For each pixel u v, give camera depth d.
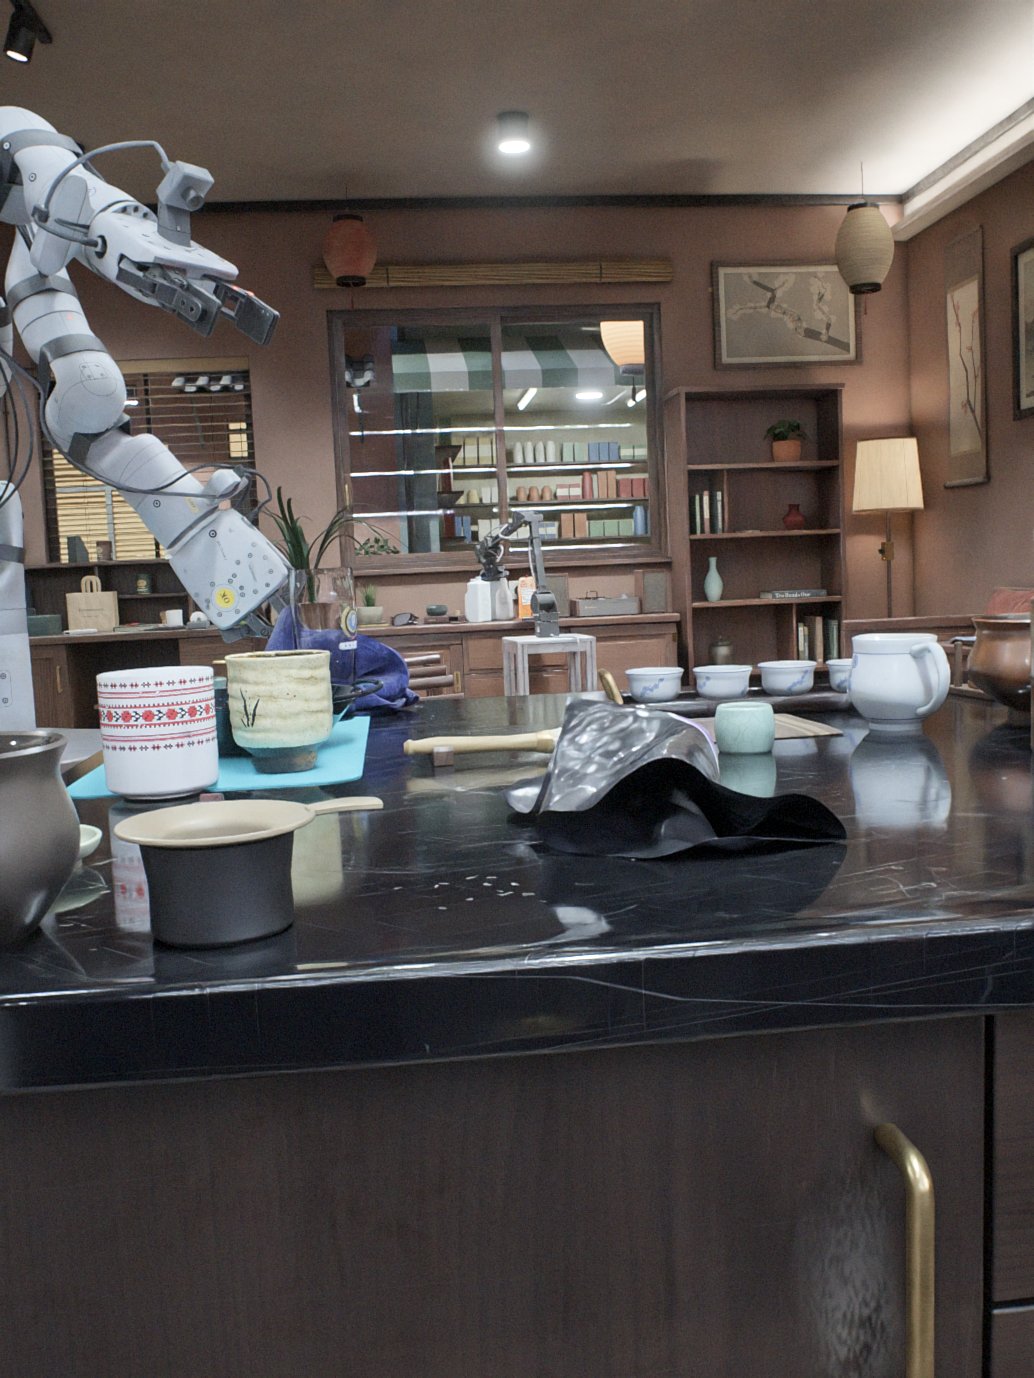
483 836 0.691
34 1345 0.492
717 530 5.784
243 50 4.016
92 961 0.488
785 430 5.823
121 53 3.984
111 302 5.645
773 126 4.959
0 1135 0.483
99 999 0.453
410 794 0.834
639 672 1.236
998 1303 0.543
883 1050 0.519
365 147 5.005
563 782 0.645
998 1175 0.531
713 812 0.664
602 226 5.849
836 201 5.925
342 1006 0.462
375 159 5.157
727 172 5.535
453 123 4.781
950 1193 0.529
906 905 0.516
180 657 5.249
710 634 6.070
